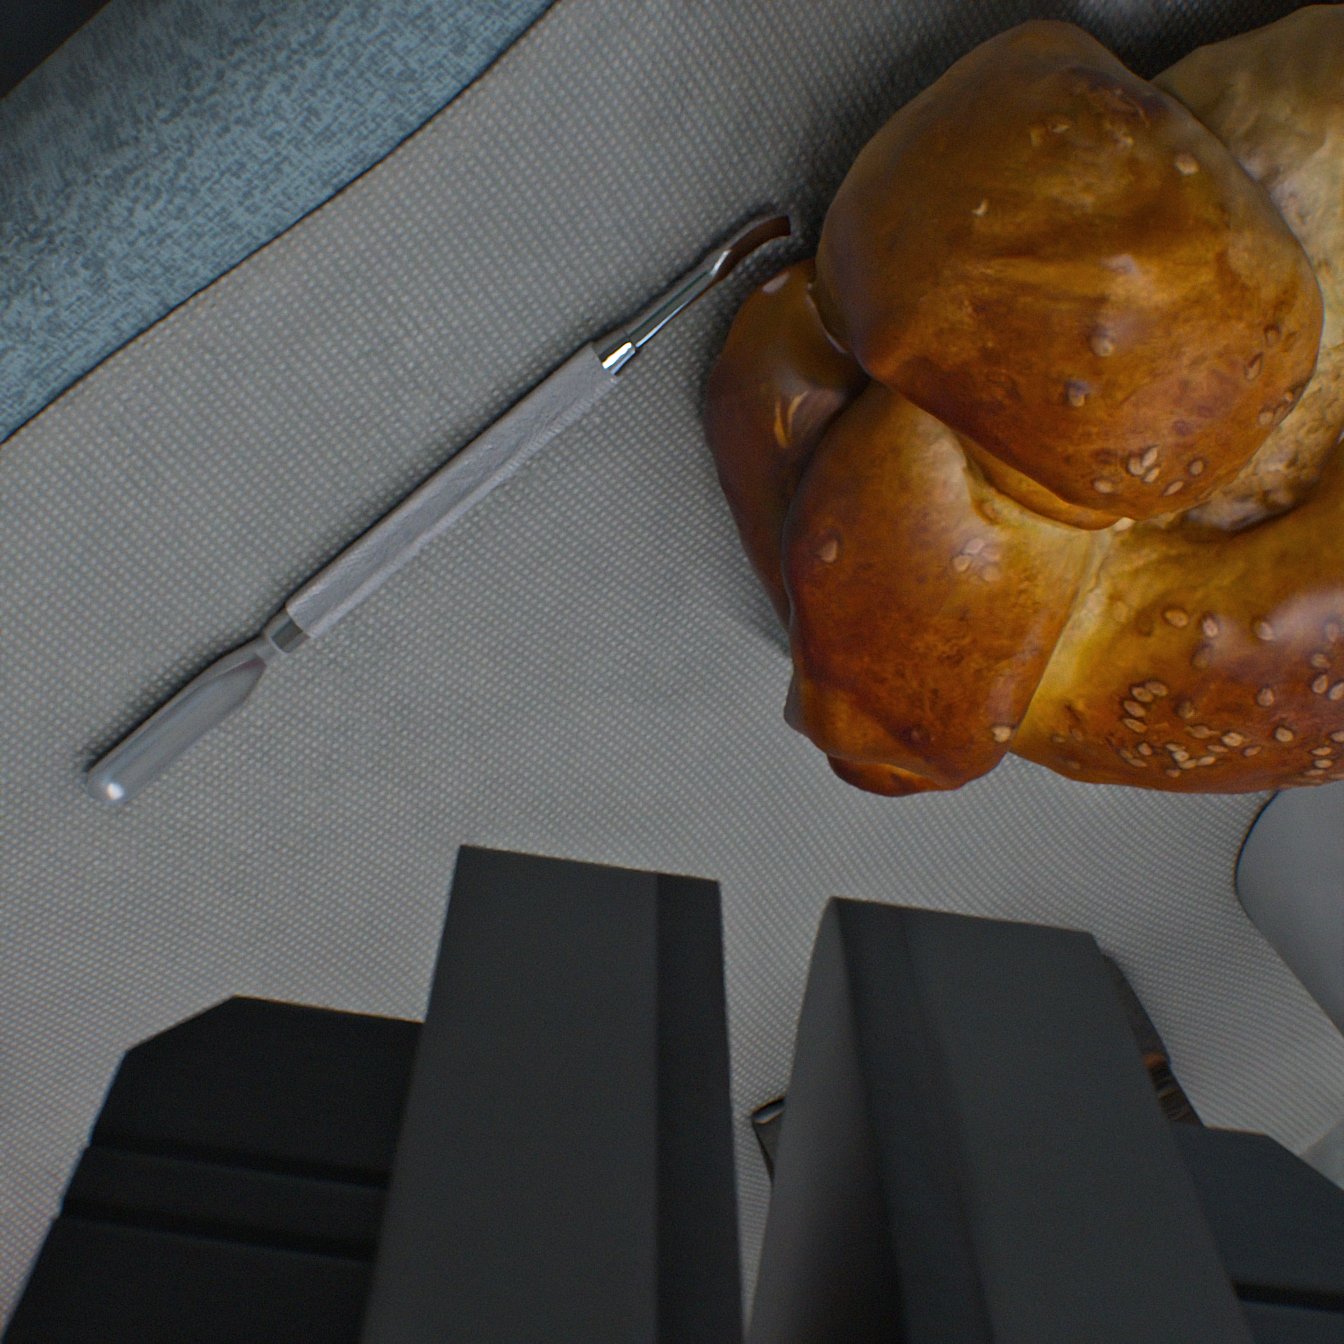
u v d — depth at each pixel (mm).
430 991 76
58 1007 511
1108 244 400
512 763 511
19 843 482
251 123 410
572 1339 59
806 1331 79
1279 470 450
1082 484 418
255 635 470
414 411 451
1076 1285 64
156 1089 78
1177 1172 71
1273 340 412
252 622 468
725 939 565
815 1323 77
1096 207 401
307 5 406
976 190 405
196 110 410
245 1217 72
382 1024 85
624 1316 60
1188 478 421
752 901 560
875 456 436
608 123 428
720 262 446
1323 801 589
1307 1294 76
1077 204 401
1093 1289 64
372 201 422
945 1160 70
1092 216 401
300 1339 66
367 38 406
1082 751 467
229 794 492
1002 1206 68
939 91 416
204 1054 81
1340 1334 74
